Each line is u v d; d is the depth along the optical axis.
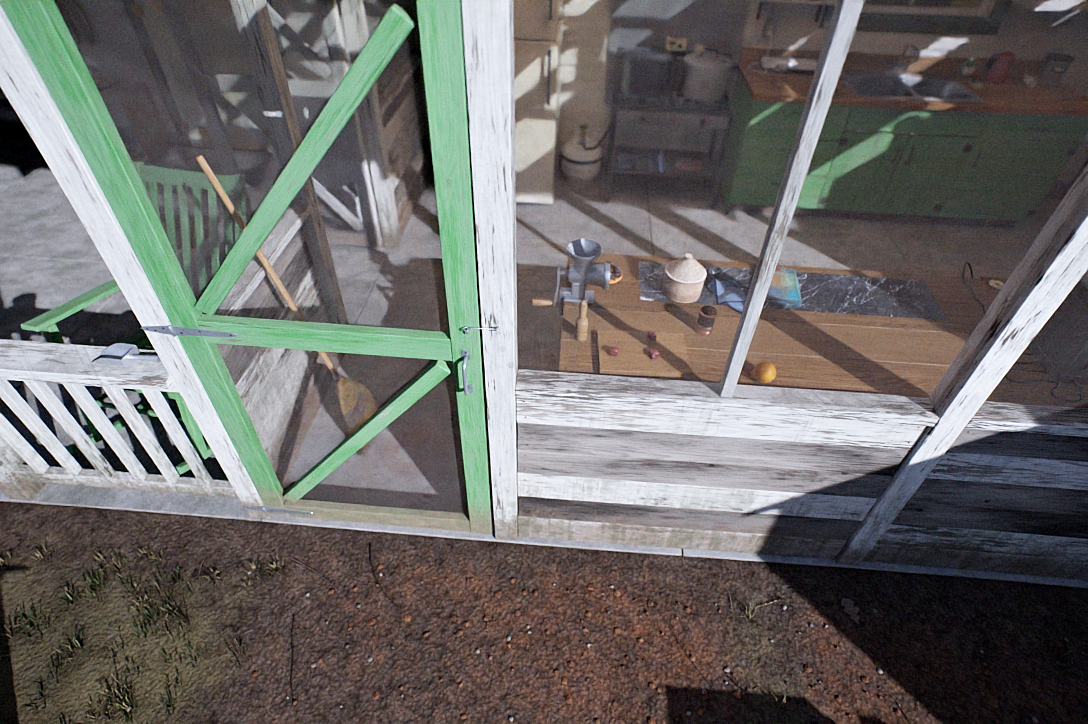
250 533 2.451
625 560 2.407
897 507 2.113
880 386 1.948
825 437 1.916
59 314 2.375
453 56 1.208
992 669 2.126
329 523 2.485
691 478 2.110
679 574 2.367
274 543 2.421
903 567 2.397
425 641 2.149
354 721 1.955
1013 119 3.843
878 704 2.030
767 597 2.302
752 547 2.387
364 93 1.274
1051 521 2.128
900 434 1.881
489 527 2.394
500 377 1.817
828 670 2.107
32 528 2.444
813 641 2.180
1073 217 1.361
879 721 1.992
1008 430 1.812
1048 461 1.914
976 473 1.981
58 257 3.838
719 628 2.209
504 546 2.441
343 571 2.339
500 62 1.210
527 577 2.342
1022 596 2.332
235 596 2.253
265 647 2.119
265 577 2.311
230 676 2.047
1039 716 2.022
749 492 2.142
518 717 1.975
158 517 2.494
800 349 2.073
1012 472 1.964
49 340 2.370
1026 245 4.261
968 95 3.954
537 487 2.215
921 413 1.811
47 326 2.327
